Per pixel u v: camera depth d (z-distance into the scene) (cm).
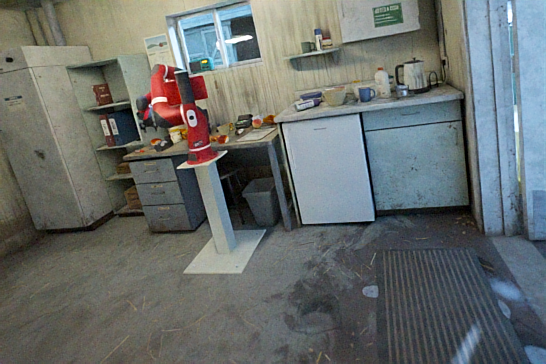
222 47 270.1
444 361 110.5
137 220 270.3
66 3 279.1
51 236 270.7
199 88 185.5
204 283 173.7
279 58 249.3
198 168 185.8
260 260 185.5
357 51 235.6
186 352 132.9
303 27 239.9
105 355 139.6
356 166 193.3
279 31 244.5
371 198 197.1
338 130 190.5
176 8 258.1
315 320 136.8
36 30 292.3
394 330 125.0
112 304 170.9
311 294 152.0
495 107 155.7
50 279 206.3
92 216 265.4
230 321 144.5
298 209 212.9
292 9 238.5
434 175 189.8
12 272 224.4
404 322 127.9
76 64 251.7
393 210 208.9
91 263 215.7
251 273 175.2
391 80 215.0
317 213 206.4
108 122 262.0
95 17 276.1
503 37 148.0
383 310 135.2
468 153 183.4
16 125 248.8
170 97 180.1
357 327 129.8
